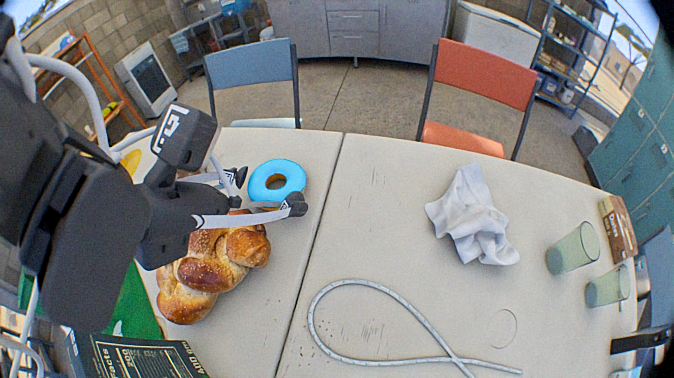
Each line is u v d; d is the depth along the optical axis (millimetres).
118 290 57
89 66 1055
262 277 281
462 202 281
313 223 320
